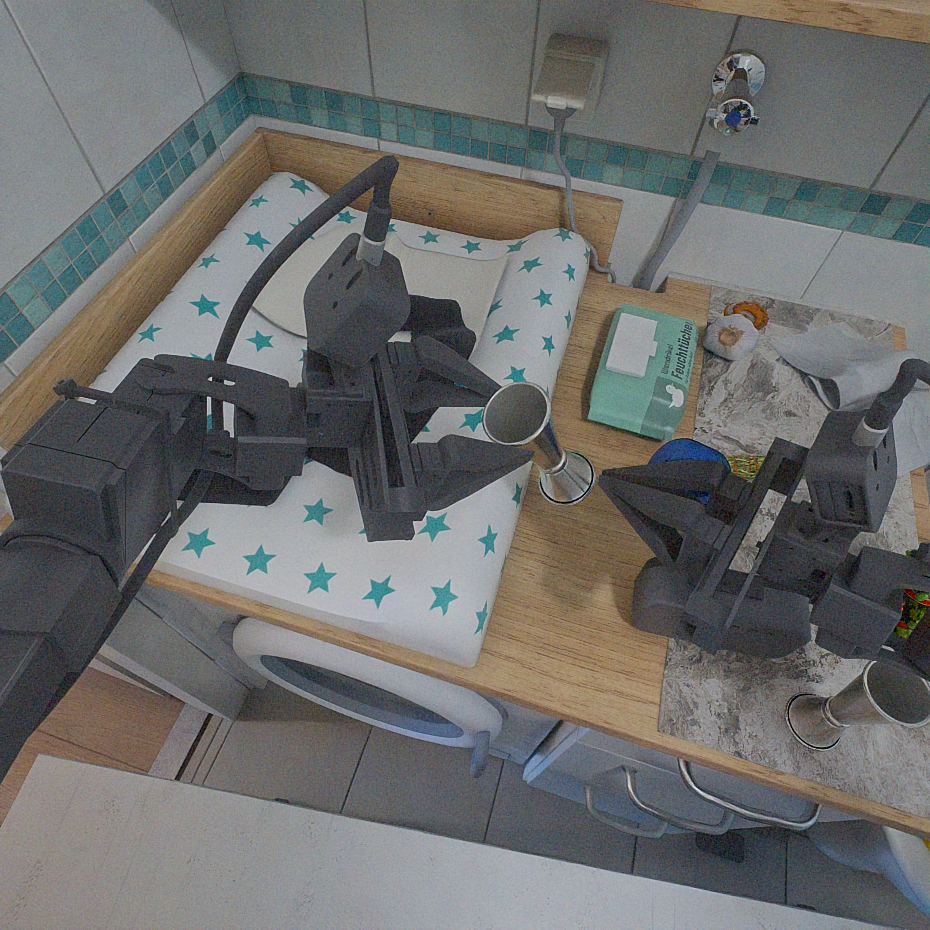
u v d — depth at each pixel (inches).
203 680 44.88
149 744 51.40
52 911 18.27
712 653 13.52
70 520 8.99
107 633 10.94
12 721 7.52
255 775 50.32
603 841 48.37
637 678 21.07
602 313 31.18
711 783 26.93
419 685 30.69
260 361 27.25
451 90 28.55
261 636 32.46
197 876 18.84
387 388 14.02
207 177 30.64
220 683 47.79
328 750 51.51
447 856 19.30
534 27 25.44
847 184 26.71
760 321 30.75
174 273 28.84
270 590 21.55
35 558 8.75
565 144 29.00
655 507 14.71
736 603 12.63
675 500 14.65
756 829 40.44
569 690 20.79
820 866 47.82
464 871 19.09
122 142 25.07
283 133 32.63
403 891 18.76
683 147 27.52
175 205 28.98
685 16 23.58
